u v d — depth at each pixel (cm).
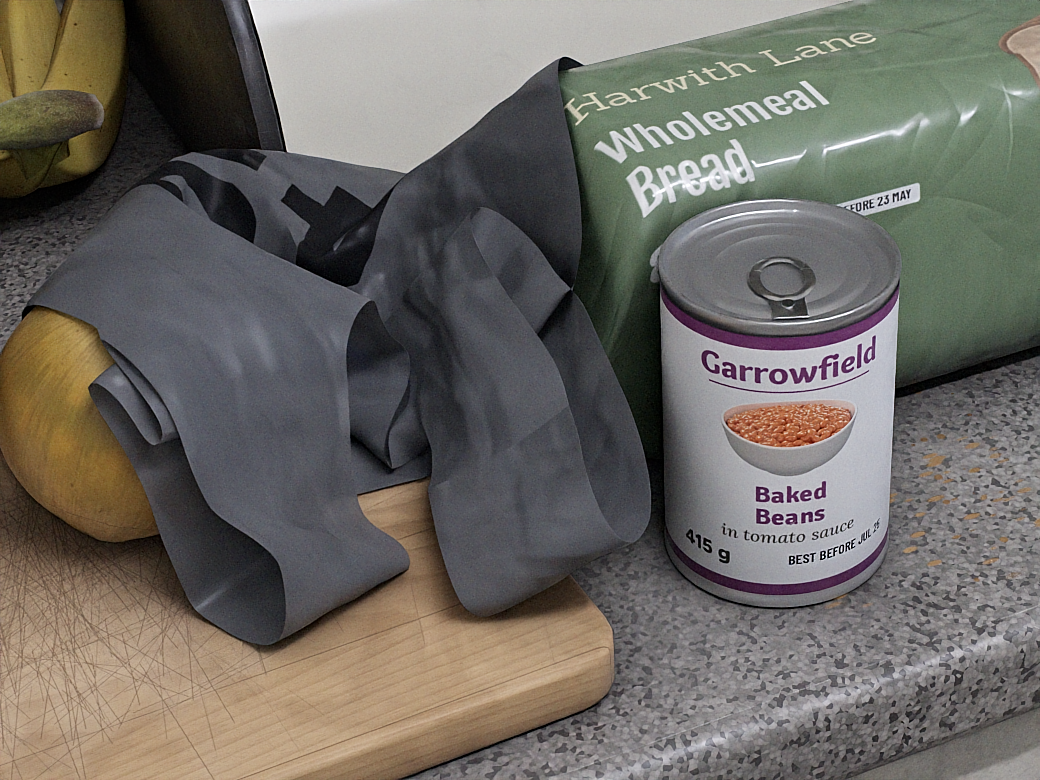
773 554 73.8
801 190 76.6
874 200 77.8
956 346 82.9
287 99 90.5
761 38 82.3
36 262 95.8
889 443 74.3
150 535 75.2
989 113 78.6
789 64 80.4
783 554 73.8
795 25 83.0
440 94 92.7
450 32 92.6
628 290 75.6
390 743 68.4
